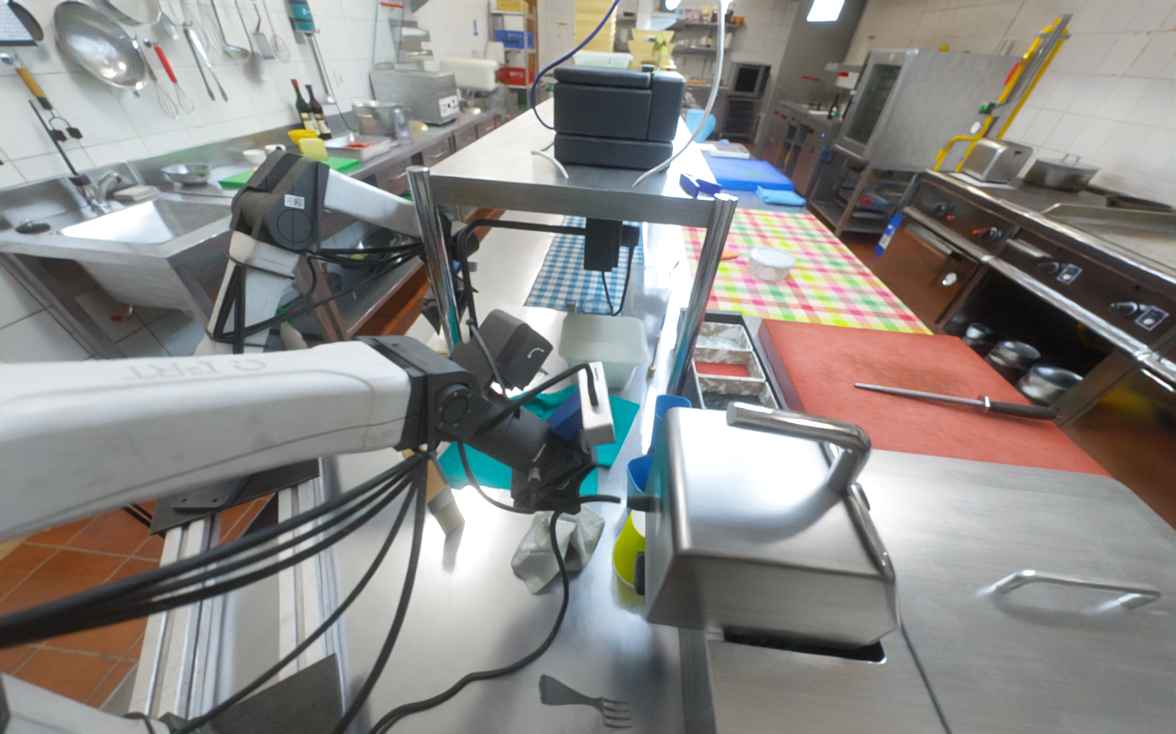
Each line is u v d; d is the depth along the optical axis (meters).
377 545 0.564
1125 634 0.338
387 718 0.415
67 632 0.144
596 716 0.435
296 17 2.074
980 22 3.353
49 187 1.276
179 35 1.606
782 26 7.220
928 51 2.894
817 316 1.136
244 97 1.900
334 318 1.886
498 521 0.603
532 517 0.611
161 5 1.535
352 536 0.572
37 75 1.238
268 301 0.546
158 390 0.162
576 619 0.507
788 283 1.290
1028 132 2.843
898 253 2.702
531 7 6.801
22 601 1.190
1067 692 0.304
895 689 0.303
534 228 0.671
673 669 0.472
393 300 2.619
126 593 0.151
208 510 0.540
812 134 4.506
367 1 2.665
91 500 0.152
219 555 0.170
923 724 0.288
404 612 0.246
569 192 0.562
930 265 2.415
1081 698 0.301
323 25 2.321
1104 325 1.540
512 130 0.858
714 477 0.287
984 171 2.252
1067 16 2.052
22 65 1.187
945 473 0.467
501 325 0.337
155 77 1.504
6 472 0.130
